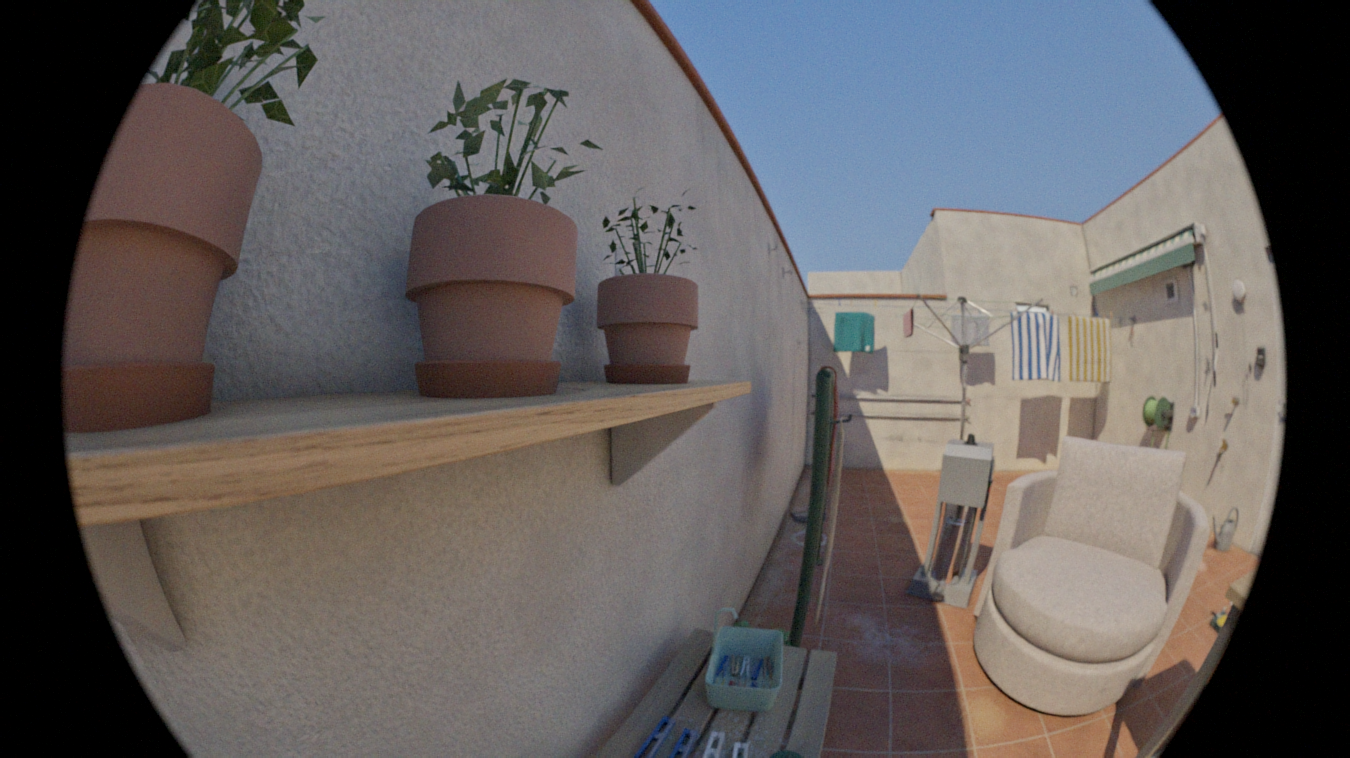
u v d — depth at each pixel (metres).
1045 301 2.870
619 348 0.443
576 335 0.508
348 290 0.222
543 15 0.349
